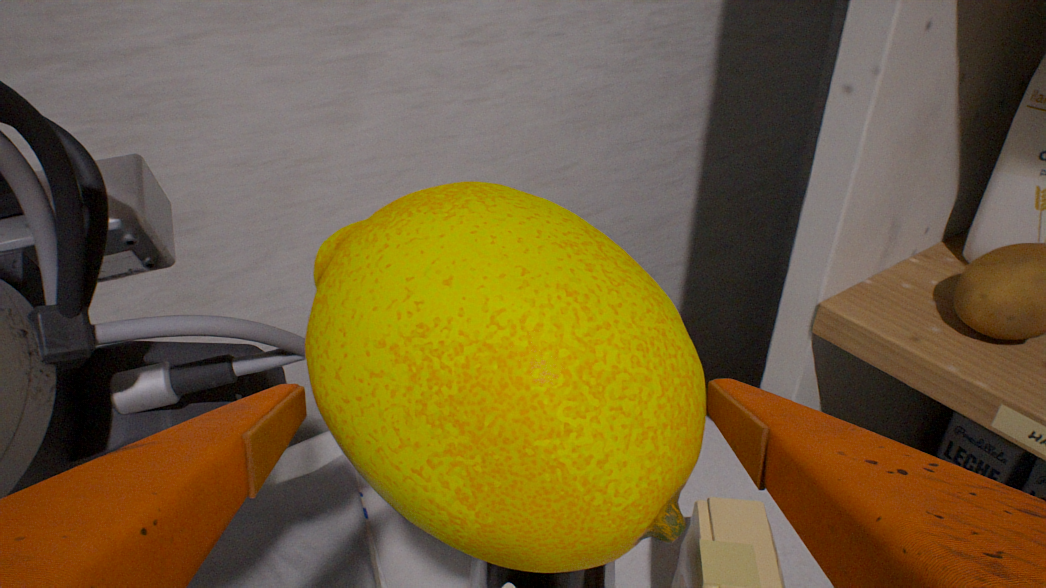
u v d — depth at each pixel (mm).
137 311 493
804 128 869
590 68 631
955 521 78
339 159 530
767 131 828
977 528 76
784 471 108
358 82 512
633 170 724
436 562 427
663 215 785
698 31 689
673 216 796
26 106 116
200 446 105
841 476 93
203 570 408
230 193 494
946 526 77
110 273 193
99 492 88
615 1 614
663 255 818
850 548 87
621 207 738
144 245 188
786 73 799
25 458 133
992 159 547
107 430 167
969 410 411
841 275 482
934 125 463
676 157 754
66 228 133
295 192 522
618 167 709
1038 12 480
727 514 341
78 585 69
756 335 1037
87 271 145
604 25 619
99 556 74
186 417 179
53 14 391
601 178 702
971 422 706
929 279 504
